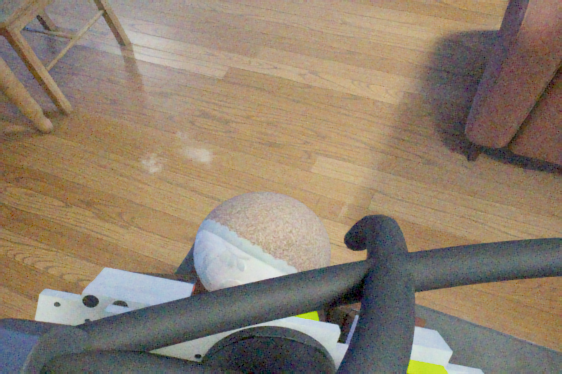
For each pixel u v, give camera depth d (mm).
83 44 2016
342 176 1546
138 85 1852
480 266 70
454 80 1751
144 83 1856
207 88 1816
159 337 65
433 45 1864
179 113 1753
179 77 1861
